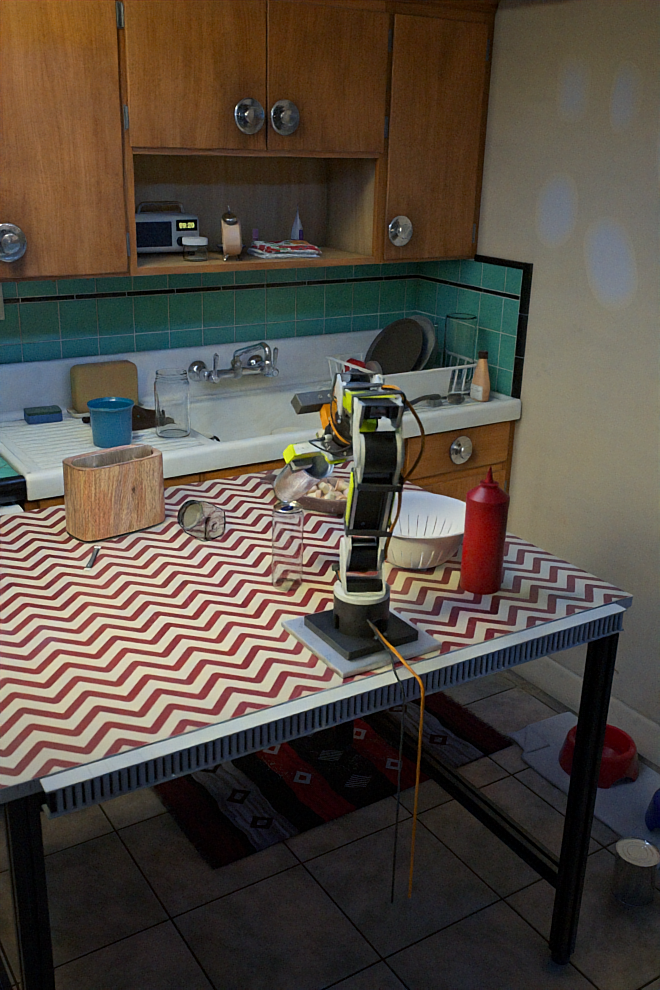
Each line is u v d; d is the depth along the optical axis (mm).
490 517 1762
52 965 1389
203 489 2309
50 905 2247
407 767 2765
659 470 2655
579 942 2190
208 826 2503
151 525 2069
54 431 2618
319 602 1768
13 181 2293
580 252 2764
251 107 2527
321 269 3170
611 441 2781
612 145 2611
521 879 2370
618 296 2675
